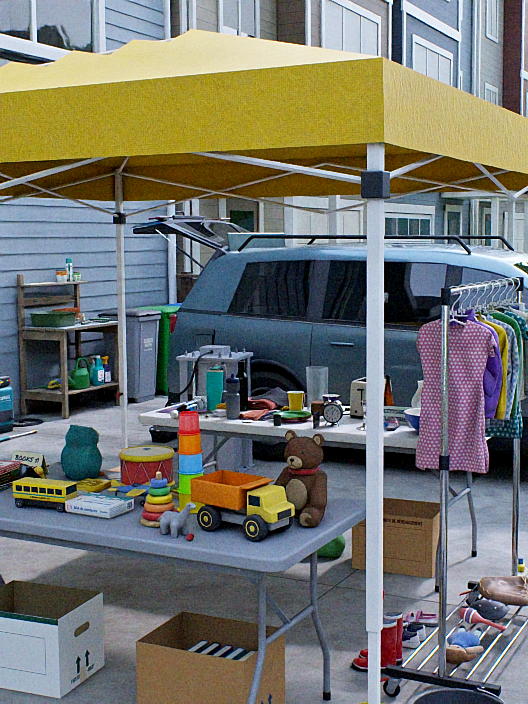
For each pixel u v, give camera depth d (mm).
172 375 8147
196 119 2855
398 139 2720
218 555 3105
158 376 11098
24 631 3812
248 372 7530
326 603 4751
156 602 4781
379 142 2633
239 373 5603
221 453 7280
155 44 4317
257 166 6027
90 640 3972
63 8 11390
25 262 9946
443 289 3524
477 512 6301
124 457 3838
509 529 5929
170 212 12041
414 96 2814
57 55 10215
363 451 8136
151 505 3379
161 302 12083
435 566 4889
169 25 11838
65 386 9675
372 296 2681
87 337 10857
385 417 5223
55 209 10317
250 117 2782
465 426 3643
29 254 10000
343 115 2656
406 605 4717
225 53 3524
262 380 7747
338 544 5415
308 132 2704
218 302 7965
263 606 3257
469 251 7215
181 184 6223
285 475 3475
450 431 3679
